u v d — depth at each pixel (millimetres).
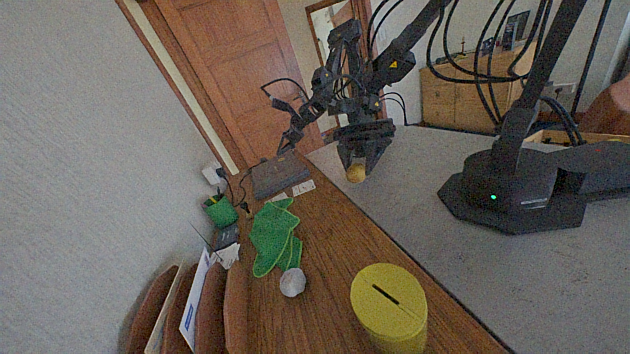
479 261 313
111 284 293
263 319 343
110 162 394
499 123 358
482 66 1778
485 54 1750
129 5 1495
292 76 1882
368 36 366
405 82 2410
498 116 356
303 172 754
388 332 198
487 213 370
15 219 229
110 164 392
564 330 224
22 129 277
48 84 346
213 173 783
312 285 366
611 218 302
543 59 261
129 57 679
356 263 373
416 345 210
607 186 329
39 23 389
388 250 373
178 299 316
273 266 434
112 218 343
